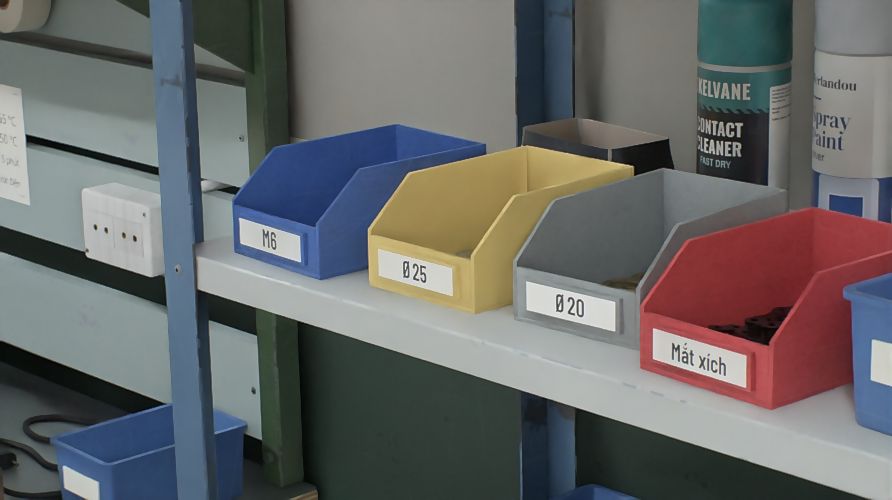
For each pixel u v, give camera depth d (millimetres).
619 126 1728
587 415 1821
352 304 1367
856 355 1111
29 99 2294
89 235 2185
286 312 1420
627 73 1710
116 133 2184
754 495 1699
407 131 1553
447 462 1970
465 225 1451
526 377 1260
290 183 1508
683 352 1187
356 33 1945
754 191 1355
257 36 1971
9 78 2315
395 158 1567
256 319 2060
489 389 1907
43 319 2362
